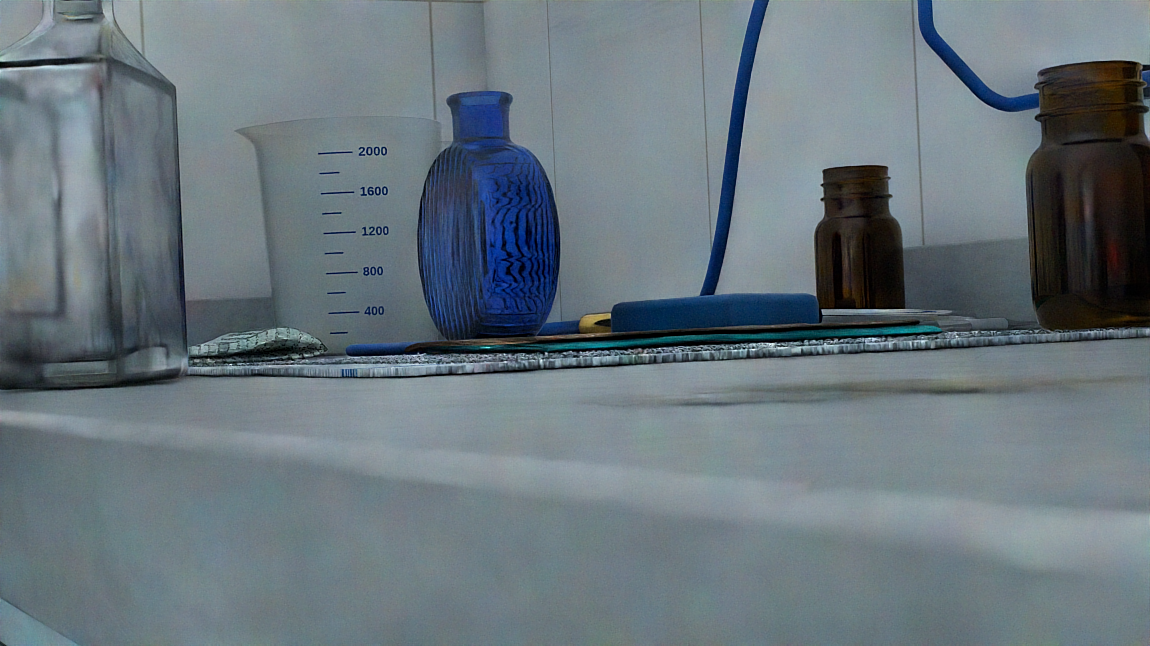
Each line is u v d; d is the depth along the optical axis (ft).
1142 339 1.954
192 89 5.302
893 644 0.367
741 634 0.417
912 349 1.903
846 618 0.381
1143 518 0.316
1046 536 0.329
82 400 1.416
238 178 5.351
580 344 2.349
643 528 0.456
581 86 5.119
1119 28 3.285
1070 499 0.346
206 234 5.309
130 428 0.931
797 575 0.396
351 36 5.499
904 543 0.363
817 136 4.123
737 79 3.684
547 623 0.506
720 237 3.793
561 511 0.496
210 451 0.795
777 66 4.254
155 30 5.263
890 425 0.609
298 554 0.693
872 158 3.945
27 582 1.174
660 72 4.730
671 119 4.690
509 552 0.526
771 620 0.406
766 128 4.304
